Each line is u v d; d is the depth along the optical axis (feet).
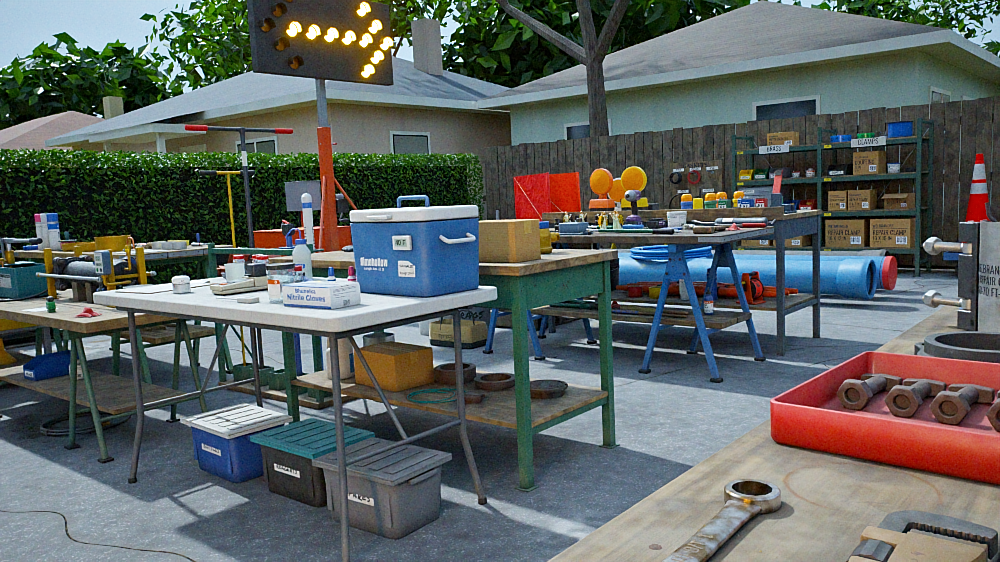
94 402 11.282
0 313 12.695
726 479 2.409
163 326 16.554
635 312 15.512
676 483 2.395
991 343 3.744
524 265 9.014
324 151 23.971
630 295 18.428
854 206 28.118
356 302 7.760
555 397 10.468
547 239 10.418
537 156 39.279
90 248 16.457
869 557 1.689
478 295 8.420
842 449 2.552
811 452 2.613
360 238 8.579
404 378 11.254
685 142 34.132
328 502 8.689
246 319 7.866
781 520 2.104
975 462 2.297
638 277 25.258
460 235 8.293
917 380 3.150
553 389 10.395
